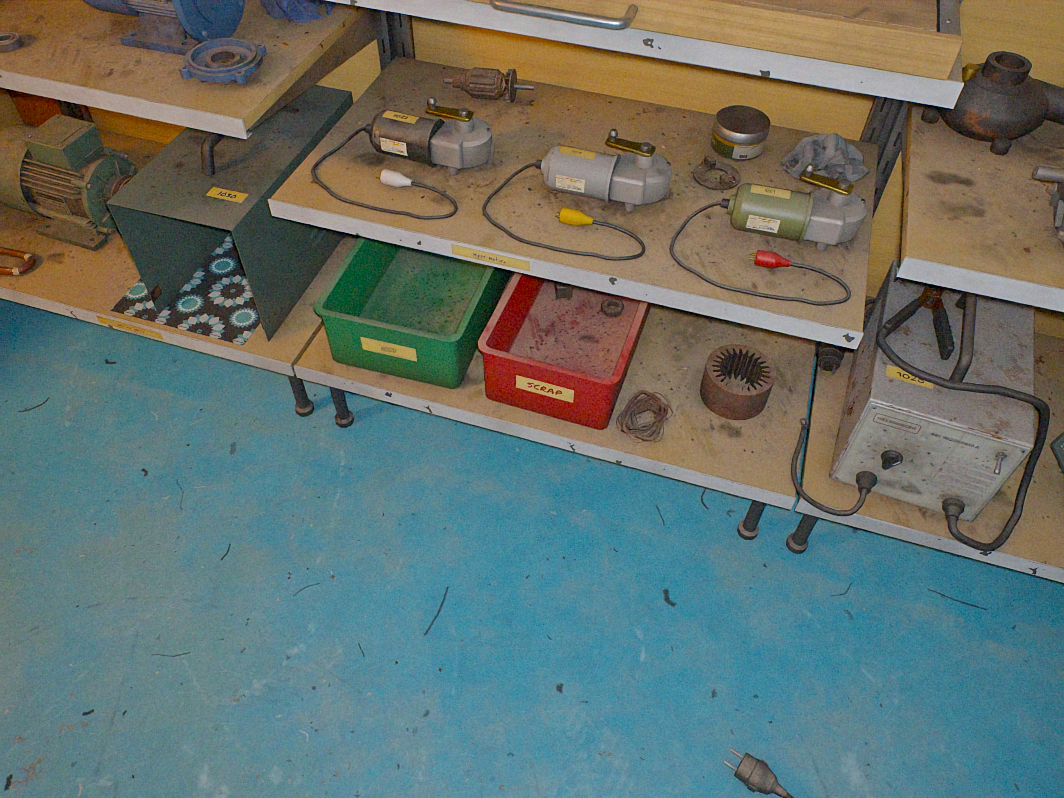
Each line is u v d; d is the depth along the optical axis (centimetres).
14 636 120.7
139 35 115.3
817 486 118.9
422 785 108.6
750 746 112.6
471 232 109.2
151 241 132.7
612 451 122.3
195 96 107.3
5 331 160.7
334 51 123.9
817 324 99.2
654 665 119.7
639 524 135.1
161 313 139.1
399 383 130.1
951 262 88.6
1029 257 89.4
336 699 115.6
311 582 127.2
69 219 146.1
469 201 113.6
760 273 105.0
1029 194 96.9
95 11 122.1
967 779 110.4
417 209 112.2
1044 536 114.2
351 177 116.6
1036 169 87.4
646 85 131.3
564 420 125.6
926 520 115.5
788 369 133.7
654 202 114.2
